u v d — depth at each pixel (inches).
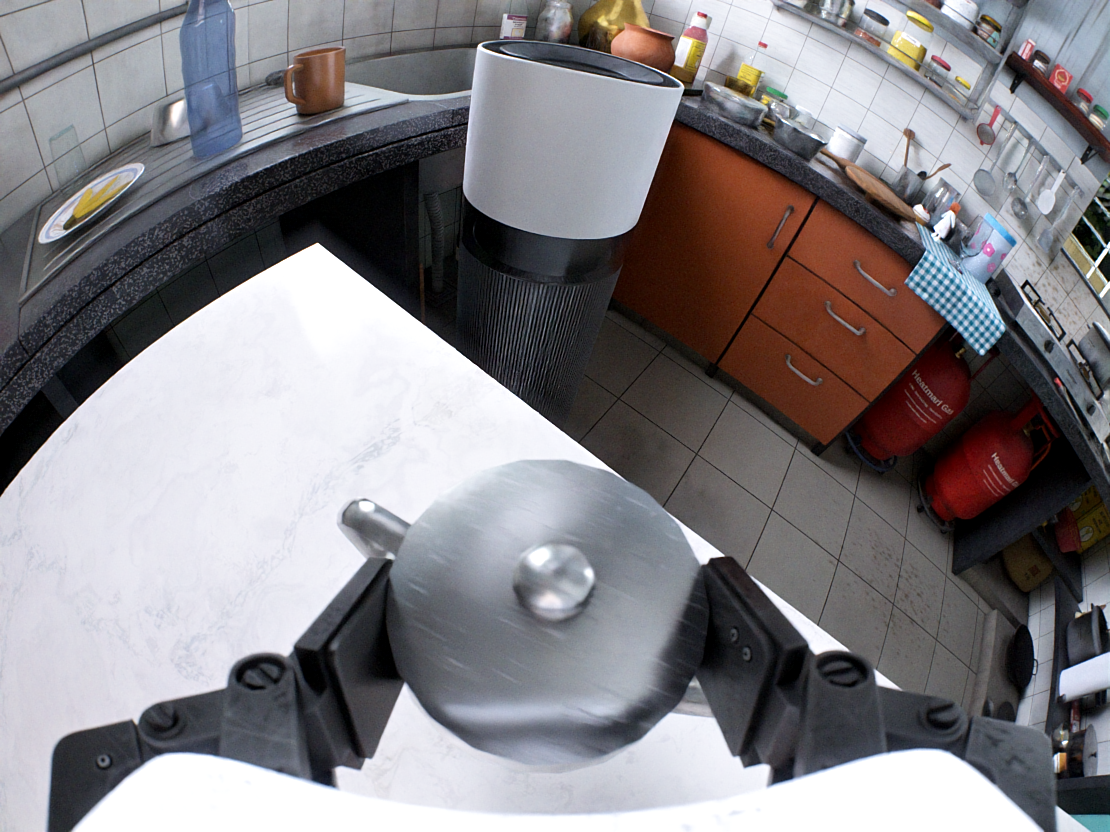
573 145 14.92
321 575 7.58
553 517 3.85
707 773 6.58
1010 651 34.78
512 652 3.09
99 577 5.76
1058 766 12.84
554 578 2.98
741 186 40.16
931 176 36.26
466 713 2.83
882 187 35.10
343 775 5.49
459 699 2.88
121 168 12.43
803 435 56.20
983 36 17.08
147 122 17.33
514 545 3.64
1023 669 33.76
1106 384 25.93
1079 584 30.89
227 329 10.45
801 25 35.85
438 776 5.92
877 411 50.59
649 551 3.74
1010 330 28.46
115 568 6.06
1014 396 44.66
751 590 3.09
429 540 3.67
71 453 6.93
